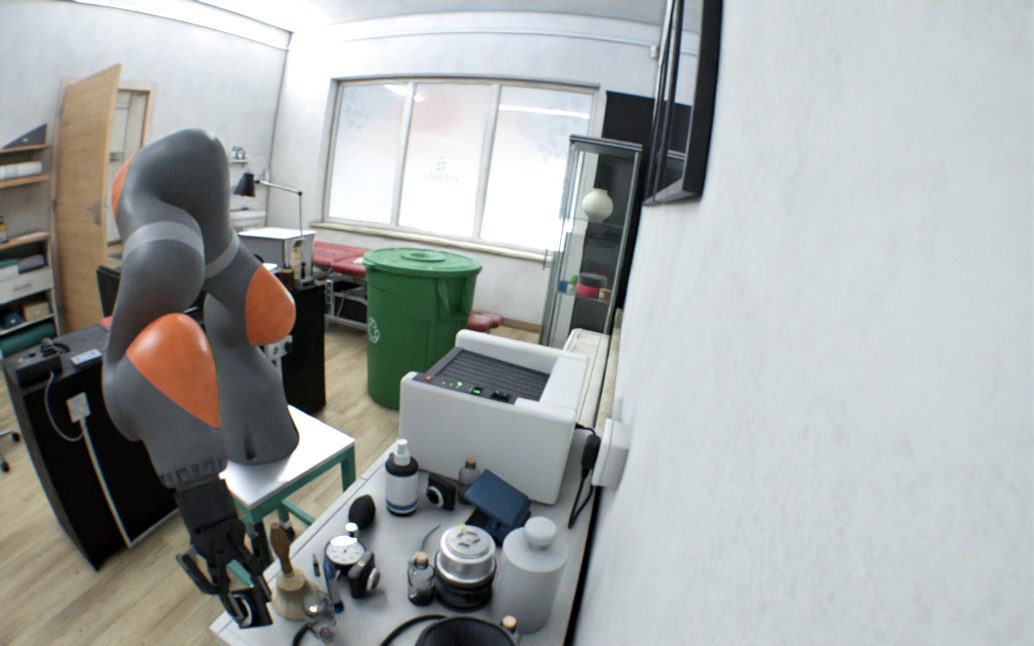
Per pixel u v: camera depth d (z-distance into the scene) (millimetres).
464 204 4351
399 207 4519
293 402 2102
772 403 147
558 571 495
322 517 689
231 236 720
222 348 879
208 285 727
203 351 436
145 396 364
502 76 3802
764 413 153
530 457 798
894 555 55
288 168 4548
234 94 3672
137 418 364
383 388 2495
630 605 280
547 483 805
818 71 125
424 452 851
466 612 554
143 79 2497
